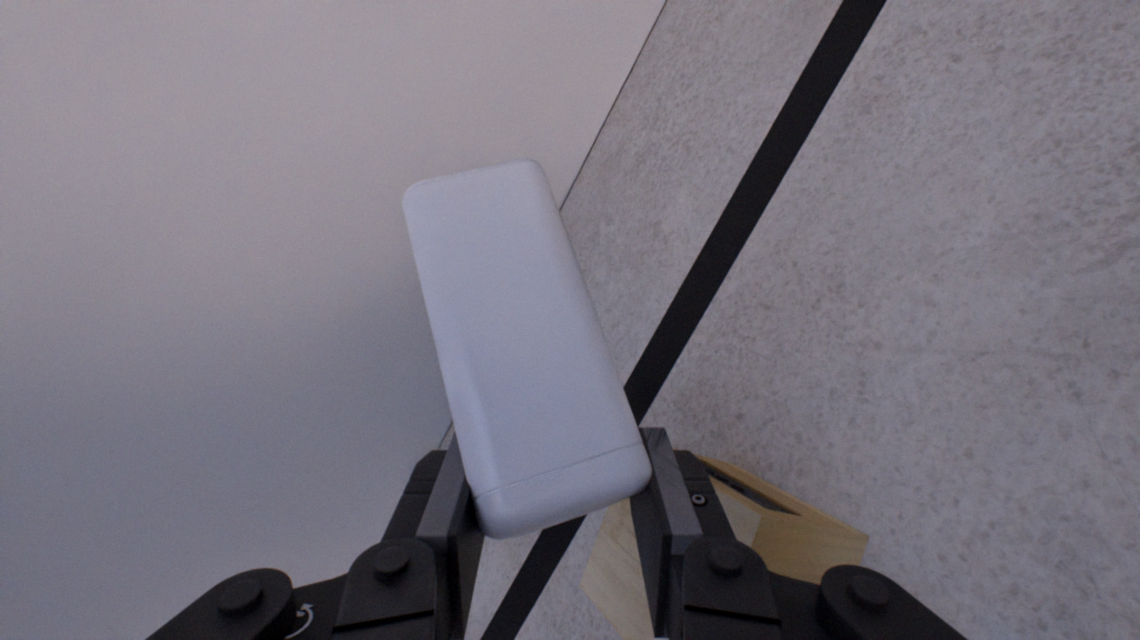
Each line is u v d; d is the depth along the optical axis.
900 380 0.194
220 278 0.387
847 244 0.230
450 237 0.111
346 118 0.379
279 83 0.355
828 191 0.247
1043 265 0.171
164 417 0.410
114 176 0.340
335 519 0.507
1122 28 0.174
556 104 0.434
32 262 0.341
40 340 0.359
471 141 0.419
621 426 0.098
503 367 0.101
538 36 0.408
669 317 0.308
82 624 0.449
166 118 0.339
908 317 0.199
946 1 0.229
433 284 0.108
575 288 0.109
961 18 0.221
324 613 0.074
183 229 0.366
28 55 0.304
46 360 0.365
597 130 0.457
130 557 0.443
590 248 0.407
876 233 0.221
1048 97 0.185
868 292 0.215
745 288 0.269
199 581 0.477
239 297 0.397
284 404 0.443
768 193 0.276
